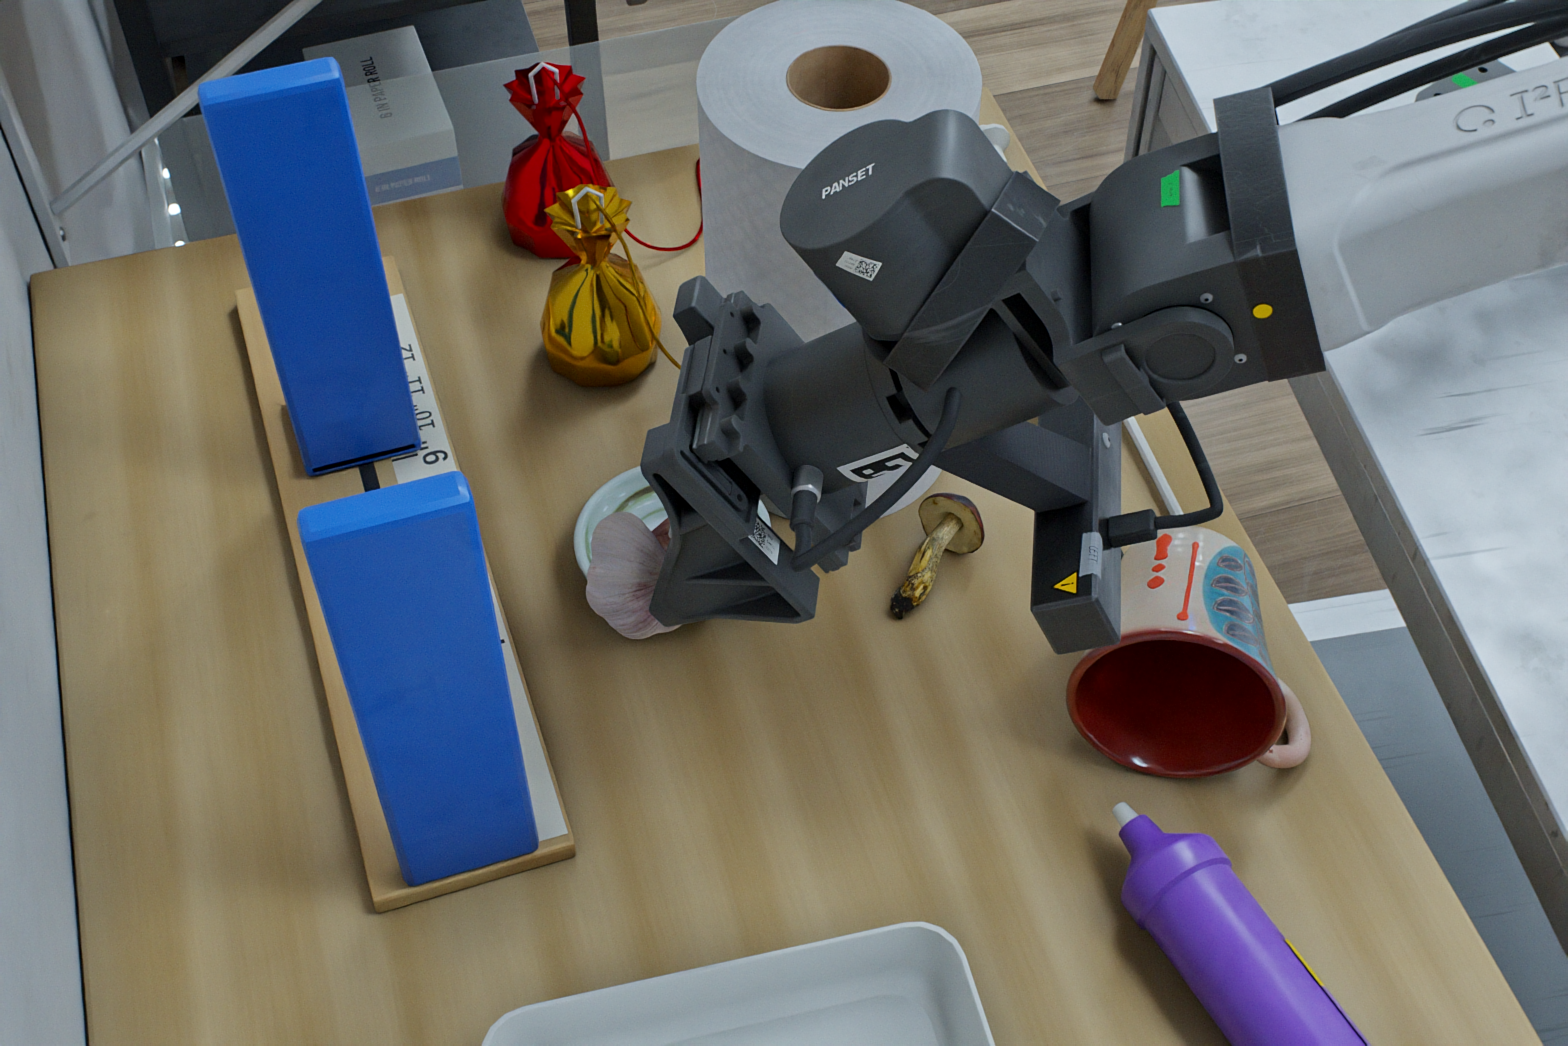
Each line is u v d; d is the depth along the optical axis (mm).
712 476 723
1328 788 896
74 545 992
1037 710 924
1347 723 918
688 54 2536
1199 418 2125
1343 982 835
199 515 1004
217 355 1077
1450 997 830
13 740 825
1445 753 1556
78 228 1391
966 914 857
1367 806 889
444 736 777
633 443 1033
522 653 947
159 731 921
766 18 886
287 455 1014
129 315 1097
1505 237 628
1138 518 752
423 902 862
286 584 975
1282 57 1216
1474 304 1077
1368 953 843
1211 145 672
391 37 2183
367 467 1008
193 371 1069
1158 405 669
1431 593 964
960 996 810
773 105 847
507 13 2416
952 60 866
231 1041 822
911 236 650
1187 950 809
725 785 899
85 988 839
